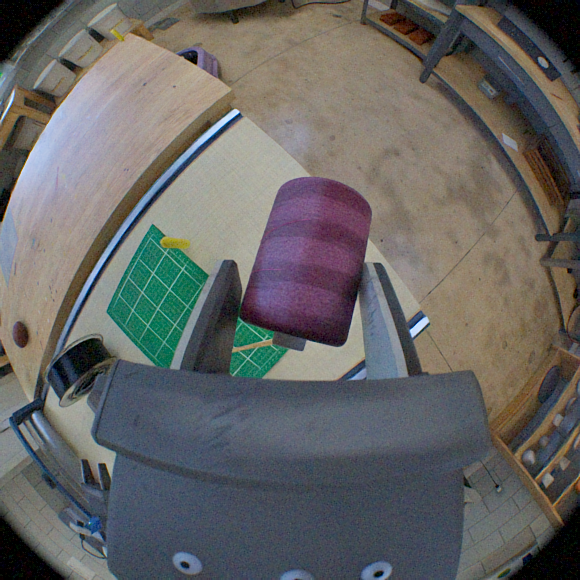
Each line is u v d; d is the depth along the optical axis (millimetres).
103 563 606
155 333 474
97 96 421
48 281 503
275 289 95
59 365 323
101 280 478
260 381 51
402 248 1212
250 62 1131
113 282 475
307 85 1133
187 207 439
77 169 452
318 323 92
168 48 1136
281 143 1198
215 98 406
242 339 457
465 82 833
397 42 999
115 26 698
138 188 469
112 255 480
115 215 473
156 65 399
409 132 1119
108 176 446
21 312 543
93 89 418
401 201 1181
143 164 436
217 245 443
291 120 1175
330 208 99
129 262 465
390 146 1145
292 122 1176
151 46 388
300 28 1052
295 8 991
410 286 1232
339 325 97
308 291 93
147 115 421
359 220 104
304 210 100
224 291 92
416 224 1188
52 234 483
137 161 436
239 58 1130
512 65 358
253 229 434
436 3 450
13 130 790
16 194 492
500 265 1155
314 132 1174
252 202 428
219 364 84
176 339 470
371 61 1060
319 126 1167
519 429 1106
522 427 1101
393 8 823
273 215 110
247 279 446
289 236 99
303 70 1117
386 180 1174
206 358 71
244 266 443
